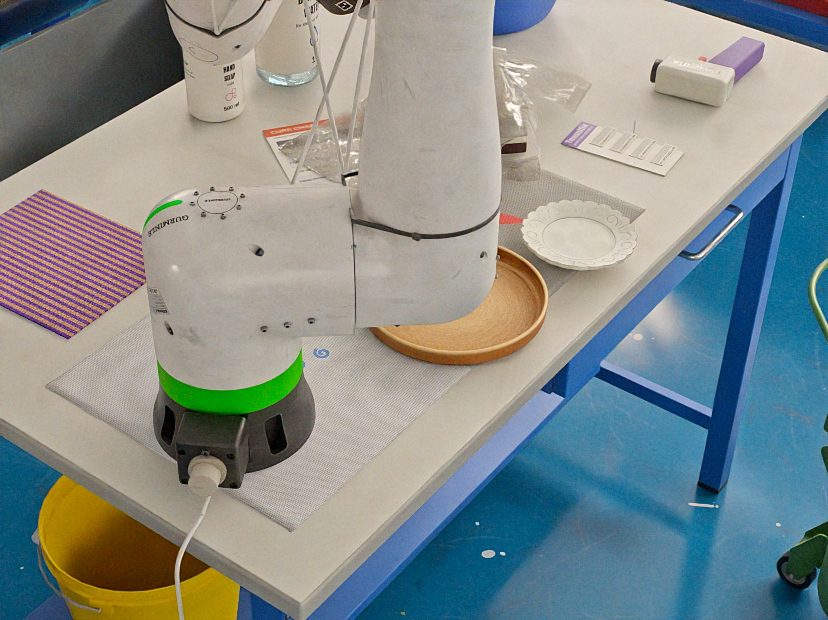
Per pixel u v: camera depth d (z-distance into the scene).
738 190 1.744
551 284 1.566
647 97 1.889
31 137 2.448
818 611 2.265
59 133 2.499
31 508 2.409
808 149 3.345
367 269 1.225
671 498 2.453
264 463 1.331
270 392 1.300
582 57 1.972
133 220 1.649
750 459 2.531
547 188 1.714
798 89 1.913
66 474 1.354
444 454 1.357
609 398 2.651
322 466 1.340
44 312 1.510
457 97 1.141
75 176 1.718
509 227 1.650
